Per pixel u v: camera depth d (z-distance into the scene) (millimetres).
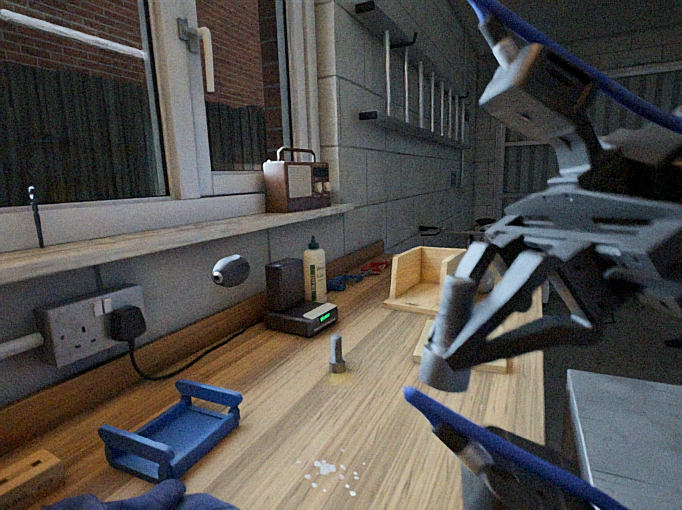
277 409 595
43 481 438
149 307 716
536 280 195
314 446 510
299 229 1157
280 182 1074
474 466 169
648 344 2802
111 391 641
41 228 600
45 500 437
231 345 831
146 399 634
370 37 1539
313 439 524
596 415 561
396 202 1941
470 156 3926
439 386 227
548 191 241
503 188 4147
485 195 4156
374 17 1405
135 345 695
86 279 612
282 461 485
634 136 225
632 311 3455
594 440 510
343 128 1375
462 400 602
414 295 1085
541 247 240
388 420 559
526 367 697
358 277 1284
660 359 2578
